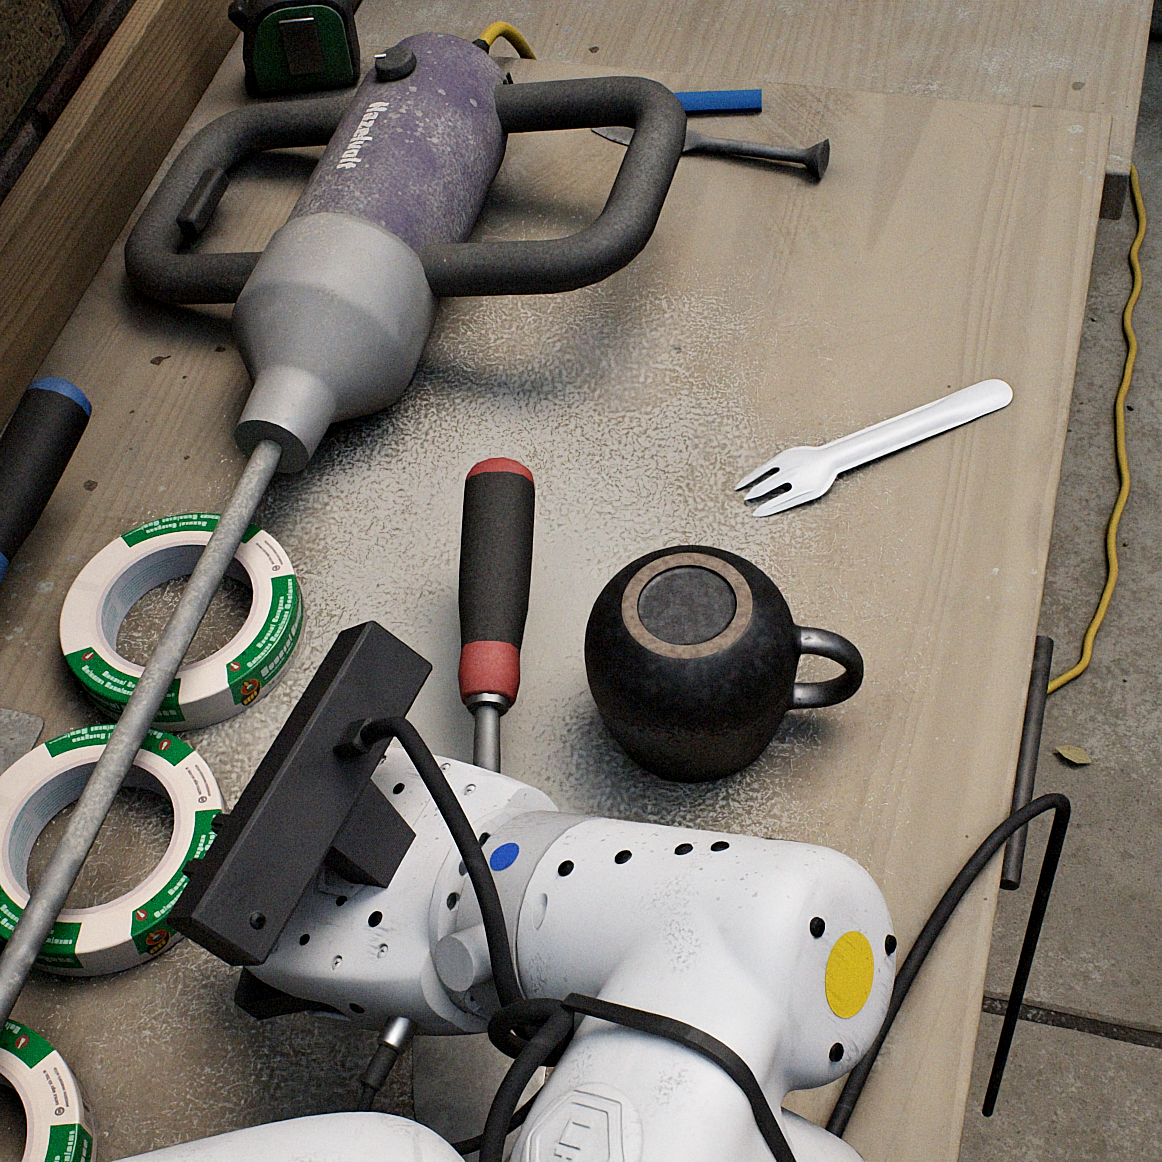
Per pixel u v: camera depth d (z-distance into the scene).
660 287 1.016
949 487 0.911
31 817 0.824
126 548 0.903
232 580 0.917
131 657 0.893
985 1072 1.495
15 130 1.036
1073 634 1.746
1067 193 1.033
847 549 0.893
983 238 1.017
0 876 0.795
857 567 0.886
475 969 0.570
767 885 0.526
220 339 1.023
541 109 1.014
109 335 1.033
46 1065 0.739
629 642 0.765
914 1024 0.743
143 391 1.003
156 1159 0.418
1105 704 1.696
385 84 1.001
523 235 1.052
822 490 0.911
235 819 0.604
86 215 1.043
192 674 0.852
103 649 0.866
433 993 0.607
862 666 0.798
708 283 1.015
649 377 0.975
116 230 1.079
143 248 1.023
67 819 0.840
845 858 0.545
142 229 1.036
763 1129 0.504
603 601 0.786
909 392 0.952
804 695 0.820
